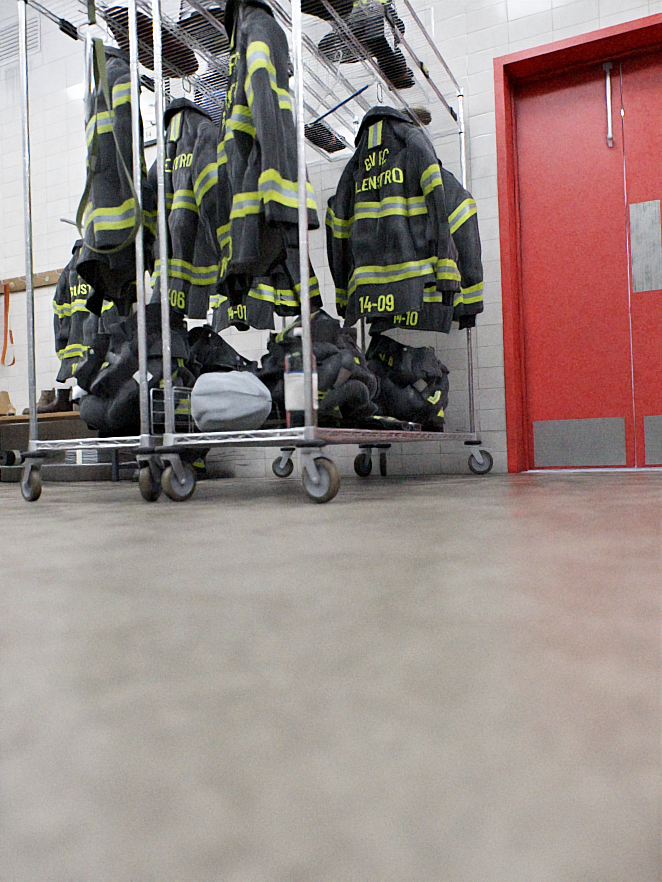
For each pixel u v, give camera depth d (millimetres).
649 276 3562
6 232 5269
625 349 3612
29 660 497
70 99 4987
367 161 3115
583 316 3701
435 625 558
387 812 272
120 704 402
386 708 382
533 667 445
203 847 252
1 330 5294
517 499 1843
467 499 1901
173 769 316
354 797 285
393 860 240
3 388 5286
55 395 4958
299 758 323
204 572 848
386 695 402
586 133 3693
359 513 1582
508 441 3644
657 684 406
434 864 237
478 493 2132
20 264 5206
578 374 3712
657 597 632
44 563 966
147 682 440
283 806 280
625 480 2592
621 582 705
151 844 255
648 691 395
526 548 960
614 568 785
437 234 2933
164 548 1084
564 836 252
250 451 4340
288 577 795
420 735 345
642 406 3578
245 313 3334
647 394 3568
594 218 3677
